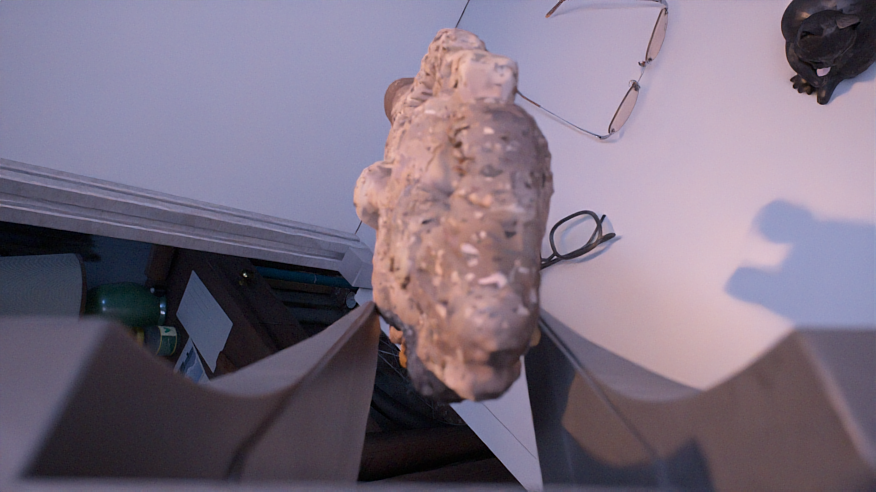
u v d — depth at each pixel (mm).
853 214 409
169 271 1311
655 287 494
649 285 498
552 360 115
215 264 1204
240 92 585
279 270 1800
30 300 1067
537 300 95
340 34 619
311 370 93
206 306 1172
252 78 586
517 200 100
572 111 576
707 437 53
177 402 50
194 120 572
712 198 474
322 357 100
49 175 505
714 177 476
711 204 474
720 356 452
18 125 486
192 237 589
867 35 384
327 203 721
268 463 71
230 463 62
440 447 1030
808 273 421
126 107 529
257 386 81
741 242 455
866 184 406
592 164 552
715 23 494
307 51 606
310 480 91
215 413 58
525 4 637
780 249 436
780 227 438
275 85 604
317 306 2074
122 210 533
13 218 483
